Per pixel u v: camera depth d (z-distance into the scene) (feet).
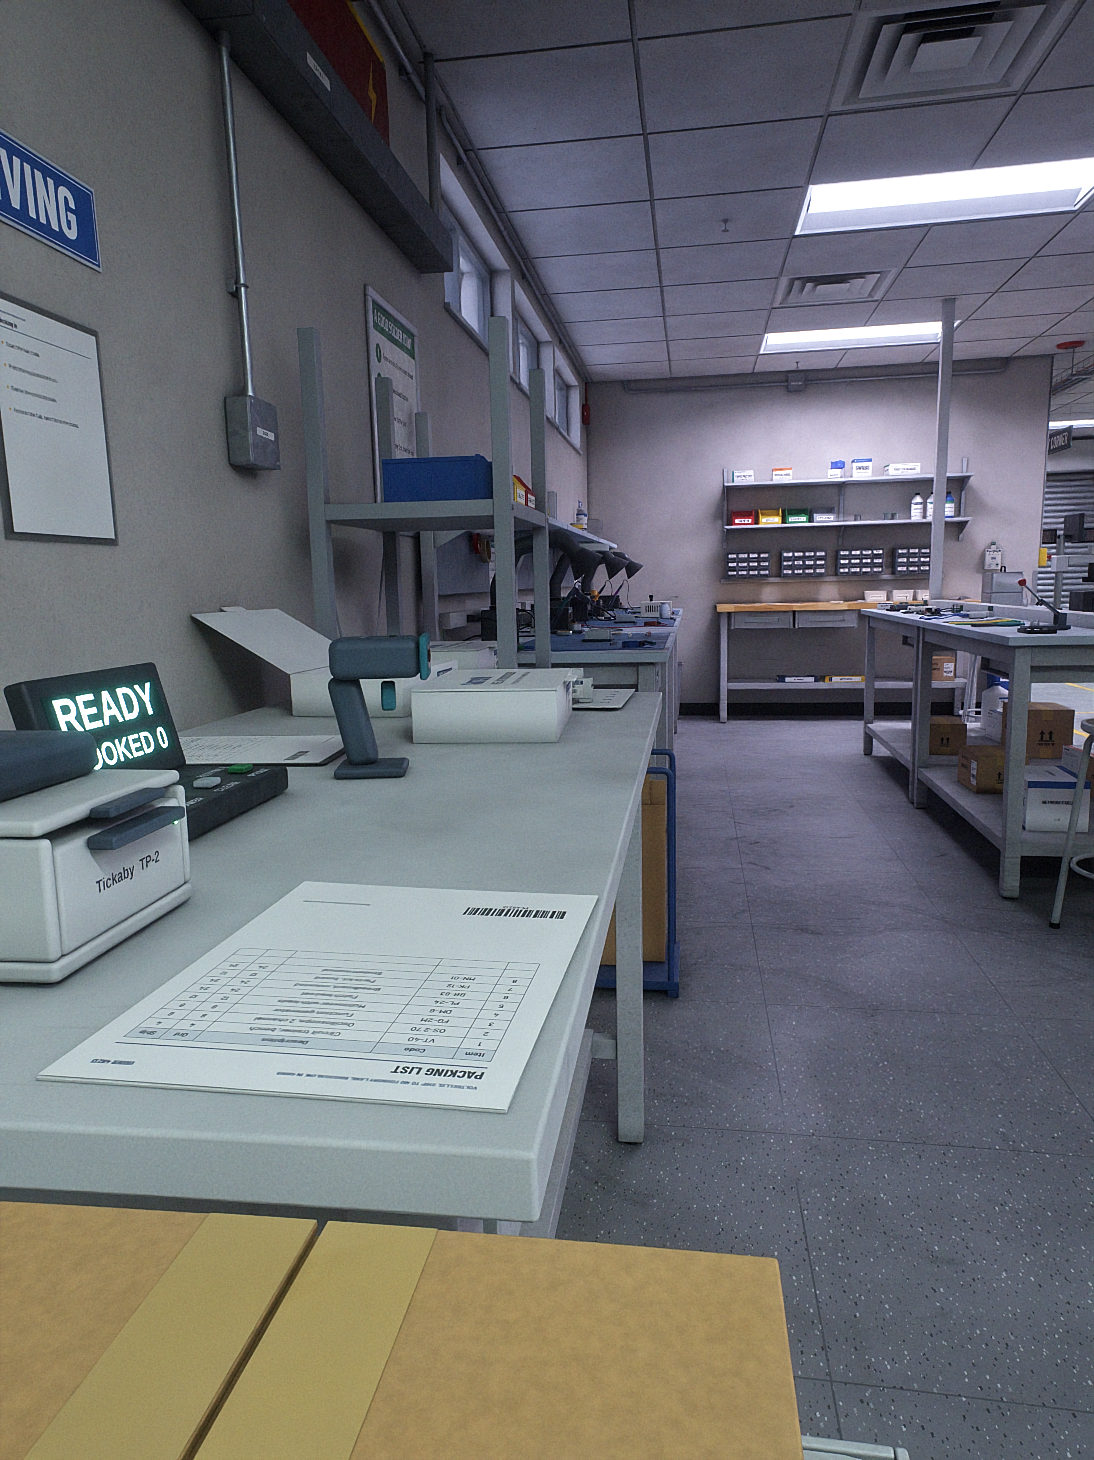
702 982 9.022
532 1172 1.250
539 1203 1.266
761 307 18.848
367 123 7.500
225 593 5.930
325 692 5.384
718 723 24.897
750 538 25.565
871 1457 0.864
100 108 4.748
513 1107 1.355
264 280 6.492
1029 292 18.476
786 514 24.596
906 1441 4.295
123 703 3.179
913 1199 5.888
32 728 2.771
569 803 3.179
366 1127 1.315
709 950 9.787
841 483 24.934
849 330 21.333
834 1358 4.731
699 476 25.522
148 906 2.091
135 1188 1.339
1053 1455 4.234
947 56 10.066
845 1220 5.706
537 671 5.152
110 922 1.943
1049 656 10.720
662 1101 7.002
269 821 3.028
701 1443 0.490
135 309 5.008
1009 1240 5.533
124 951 1.974
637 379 25.297
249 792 3.129
